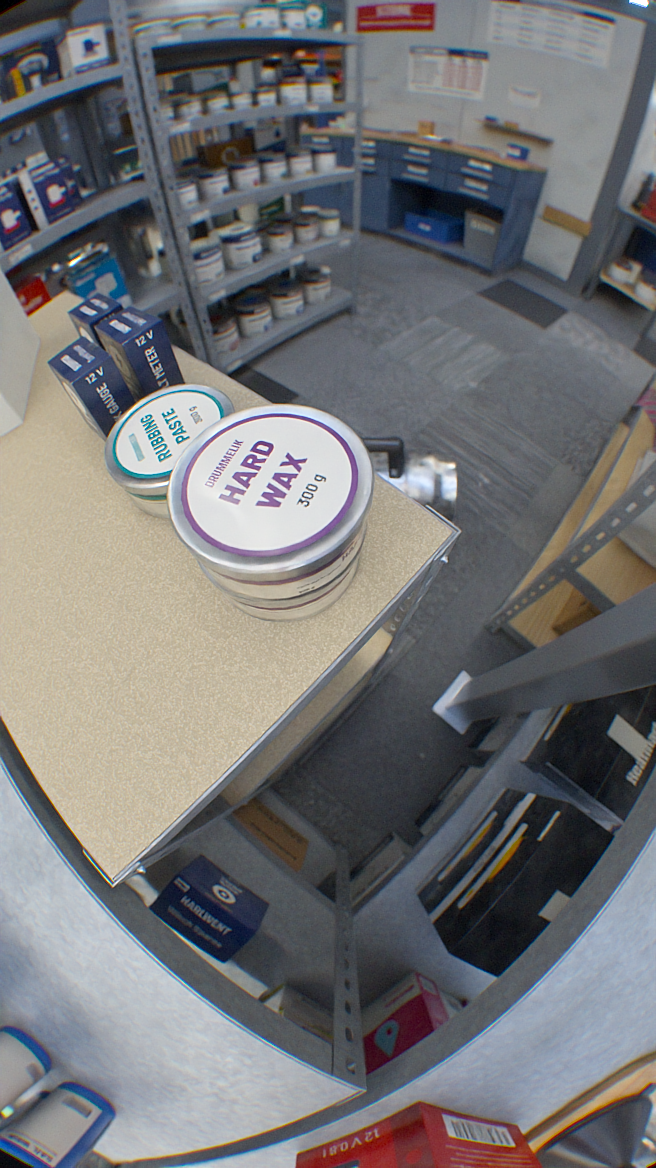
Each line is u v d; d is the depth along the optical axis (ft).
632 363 5.907
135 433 0.982
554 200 5.142
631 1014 0.459
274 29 1.070
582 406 5.232
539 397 5.244
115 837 0.739
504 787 2.112
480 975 1.641
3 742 0.852
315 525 0.676
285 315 5.236
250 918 1.393
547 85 2.614
